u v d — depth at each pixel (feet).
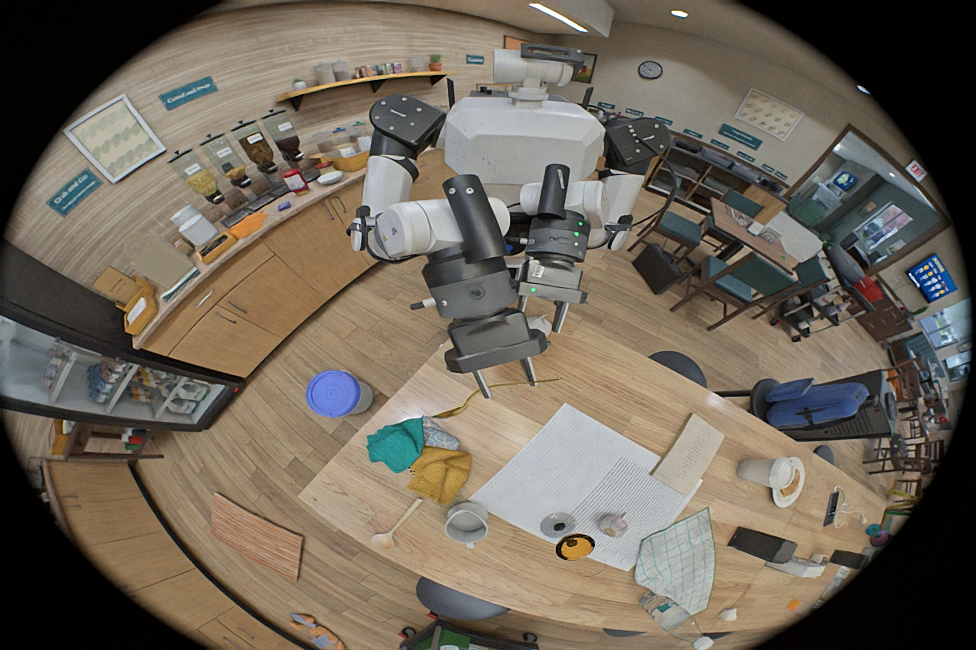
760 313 5.035
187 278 2.269
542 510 1.140
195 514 2.526
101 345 1.312
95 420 1.206
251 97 1.823
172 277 2.254
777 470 0.801
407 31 2.115
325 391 3.705
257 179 3.357
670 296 5.693
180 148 1.649
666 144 0.897
